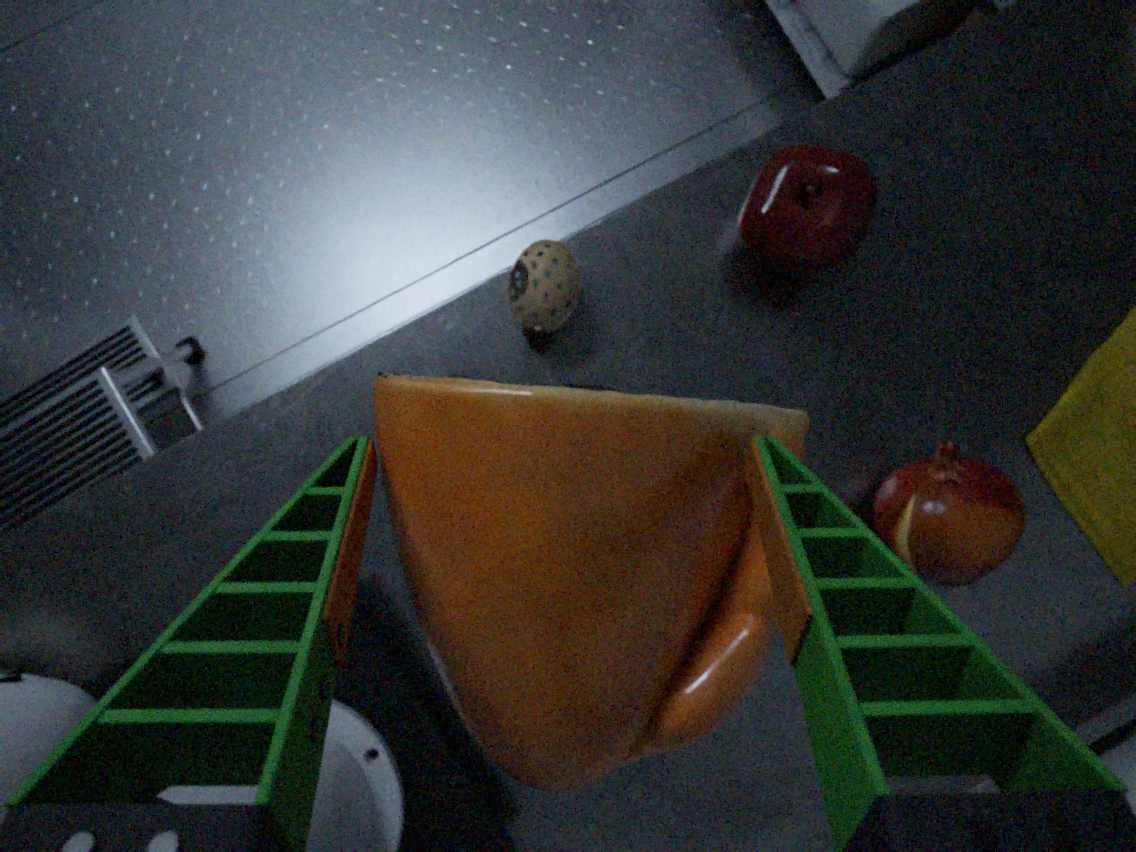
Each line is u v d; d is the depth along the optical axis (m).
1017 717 0.129
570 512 0.165
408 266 1.397
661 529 0.173
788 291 0.519
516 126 1.423
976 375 0.512
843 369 0.513
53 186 1.418
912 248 0.521
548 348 0.516
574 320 0.518
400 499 0.179
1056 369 0.512
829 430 0.509
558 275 0.475
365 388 0.514
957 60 0.535
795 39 1.295
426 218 1.406
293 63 1.439
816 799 0.485
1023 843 0.111
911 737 0.132
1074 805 0.115
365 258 1.399
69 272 1.401
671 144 1.417
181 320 1.390
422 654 0.496
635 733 0.187
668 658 0.184
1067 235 0.521
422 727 0.456
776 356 0.514
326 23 1.447
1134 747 0.446
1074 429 0.503
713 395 0.512
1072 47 0.535
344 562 0.155
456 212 1.406
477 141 1.420
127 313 1.392
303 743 0.132
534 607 0.169
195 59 1.442
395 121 1.425
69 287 1.398
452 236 1.402
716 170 0.528
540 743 0.181
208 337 1.386
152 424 1.370
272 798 0.116
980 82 0.533
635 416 0.167
